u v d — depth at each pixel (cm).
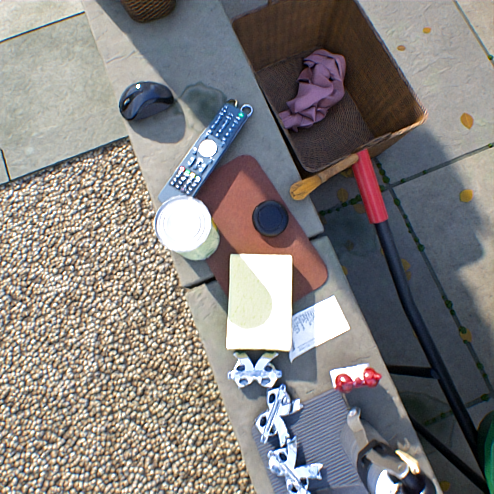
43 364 90.8
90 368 90.4
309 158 109.9
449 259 103.8
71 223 98.1
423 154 110.4
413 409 95.9
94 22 57.2
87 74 118.4
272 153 52.0
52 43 121.1
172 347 91.0
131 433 87.1
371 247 104.9
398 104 94.5
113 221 98.0
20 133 114.6
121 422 87.7
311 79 110.2
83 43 120.9
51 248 96.8
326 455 43.5
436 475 92.6
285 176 51.3
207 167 49.3
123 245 96.6
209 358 46.5
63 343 91.7
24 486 85.2
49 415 88.3
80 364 90.6
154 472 85.3
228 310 44.5
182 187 48.7
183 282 48.5
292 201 50.5
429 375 61.1
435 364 59.8
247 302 44.4
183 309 92.9
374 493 31.5
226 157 52.0
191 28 56.6
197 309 47.7
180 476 85.0
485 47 117.7
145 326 92.2
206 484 84.6
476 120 112.3
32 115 115.8
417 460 43.6
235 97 54.0
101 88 117.3
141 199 99.1
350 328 46.8
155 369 90.0
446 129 111.9
